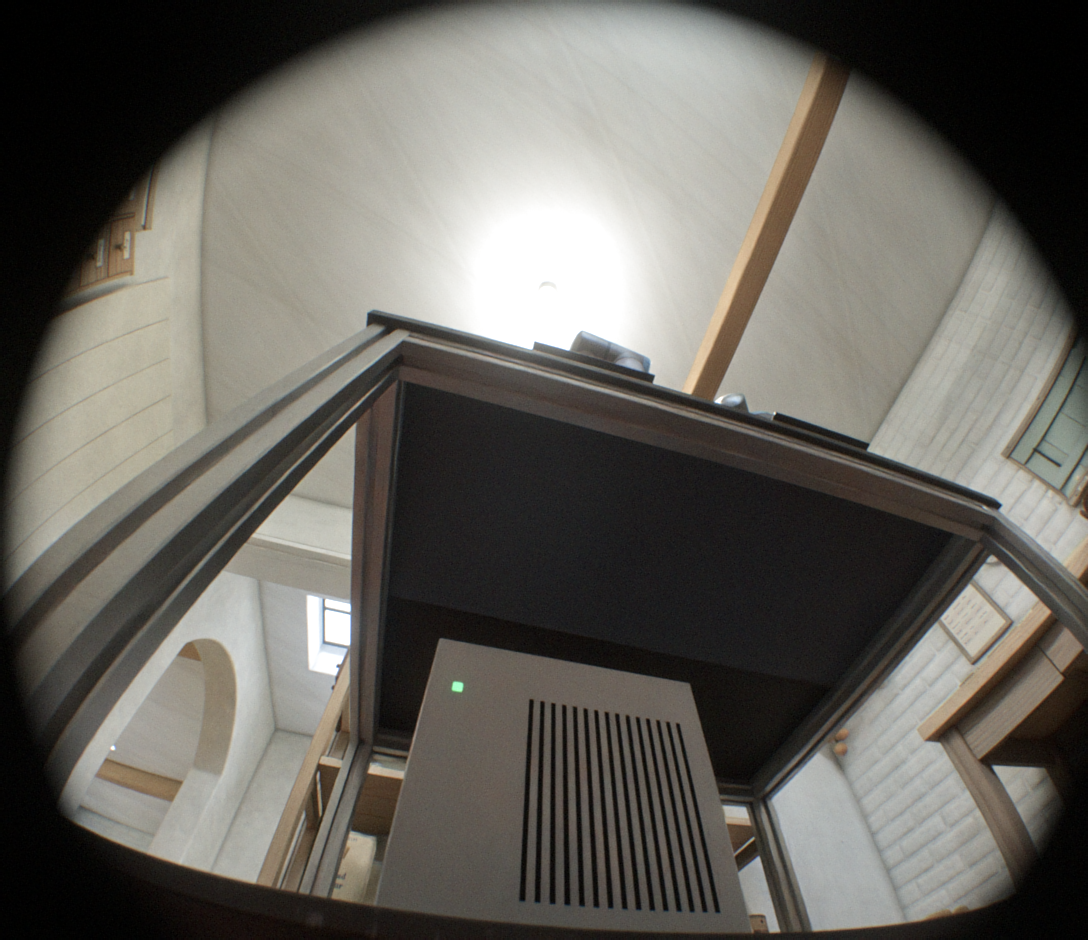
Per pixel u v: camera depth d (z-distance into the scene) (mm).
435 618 874
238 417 316
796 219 1798
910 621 836
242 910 148
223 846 3371
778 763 1123
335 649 4061
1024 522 1490
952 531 718
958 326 1895
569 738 408
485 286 1949
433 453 694
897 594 855
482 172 1712
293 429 326
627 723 436
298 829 1283
